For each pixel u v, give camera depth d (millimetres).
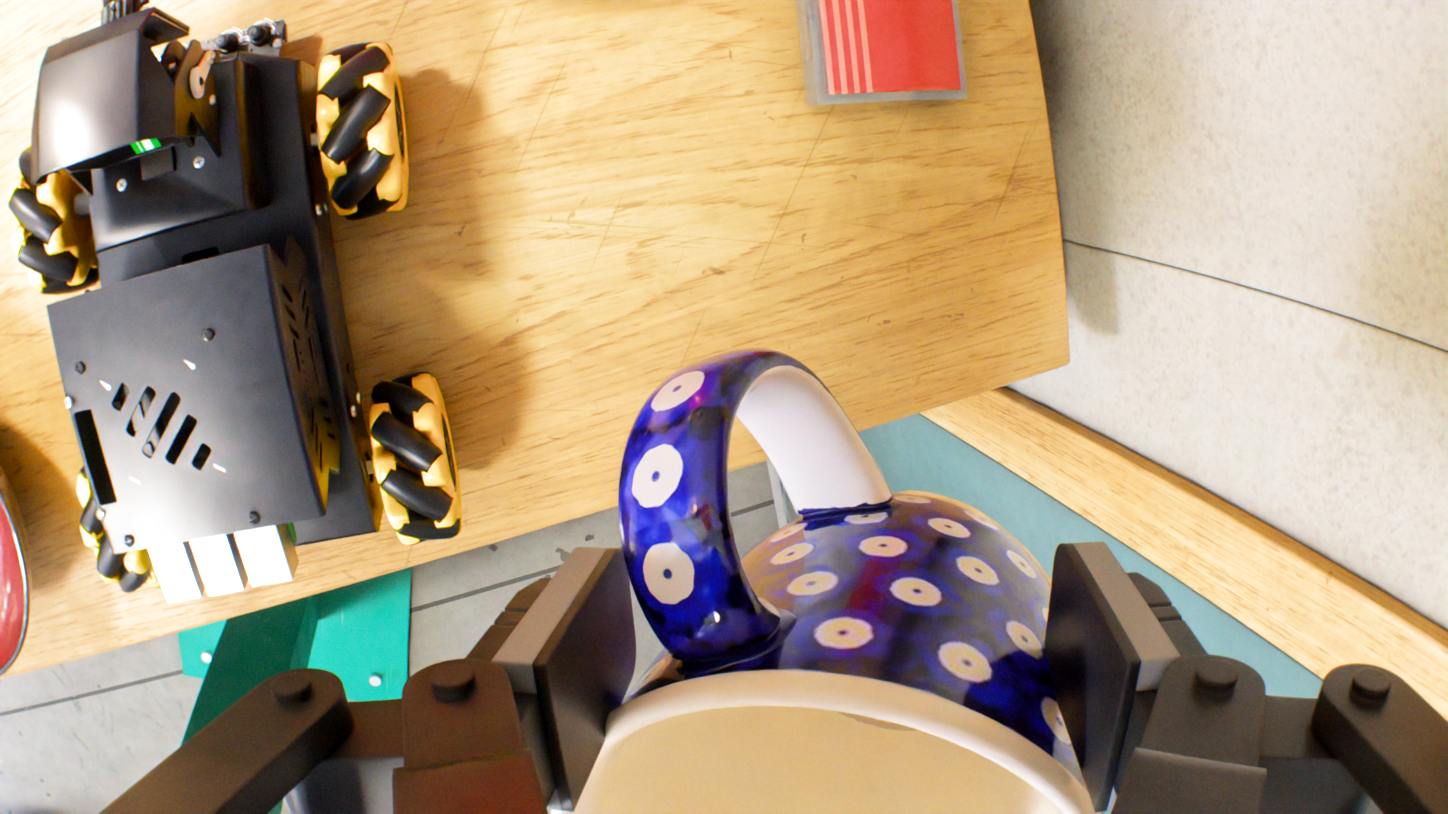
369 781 77
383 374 324
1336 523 305
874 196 364
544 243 328
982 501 656
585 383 351
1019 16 356
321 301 263
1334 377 290
